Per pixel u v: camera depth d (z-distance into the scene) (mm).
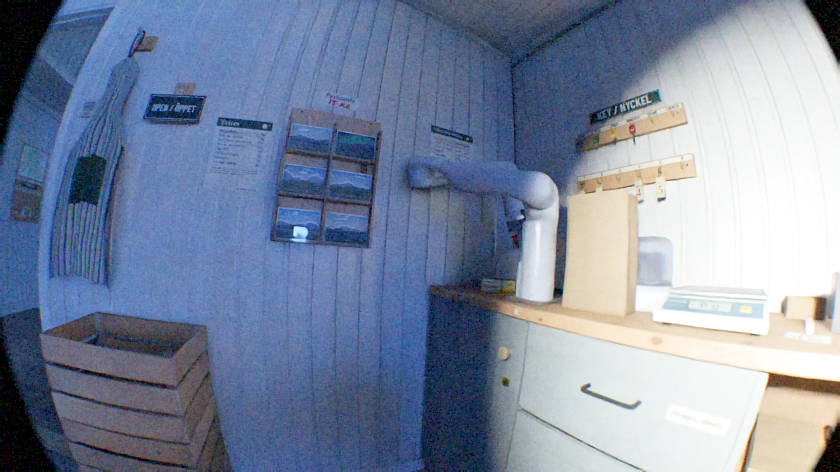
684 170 588
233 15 717
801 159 276
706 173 544
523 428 570
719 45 424
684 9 488
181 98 631
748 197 428
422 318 1082
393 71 1037
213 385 704
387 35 1031
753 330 227
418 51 1091
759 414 276
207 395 622
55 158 381
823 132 202
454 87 1174
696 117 553
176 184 678
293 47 845
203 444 491
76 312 447
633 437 335
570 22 944
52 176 380
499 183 736
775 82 299
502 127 1292
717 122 490
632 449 328
